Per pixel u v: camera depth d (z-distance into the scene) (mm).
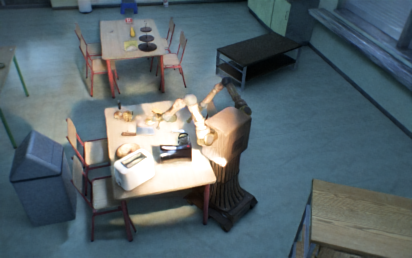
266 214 3298
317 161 3911
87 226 3098
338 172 3789
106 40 4639
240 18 7219
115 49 4445
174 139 3115
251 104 4743
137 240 3012
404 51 4280
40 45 5819
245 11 7556
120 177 2599
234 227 3165
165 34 6410
